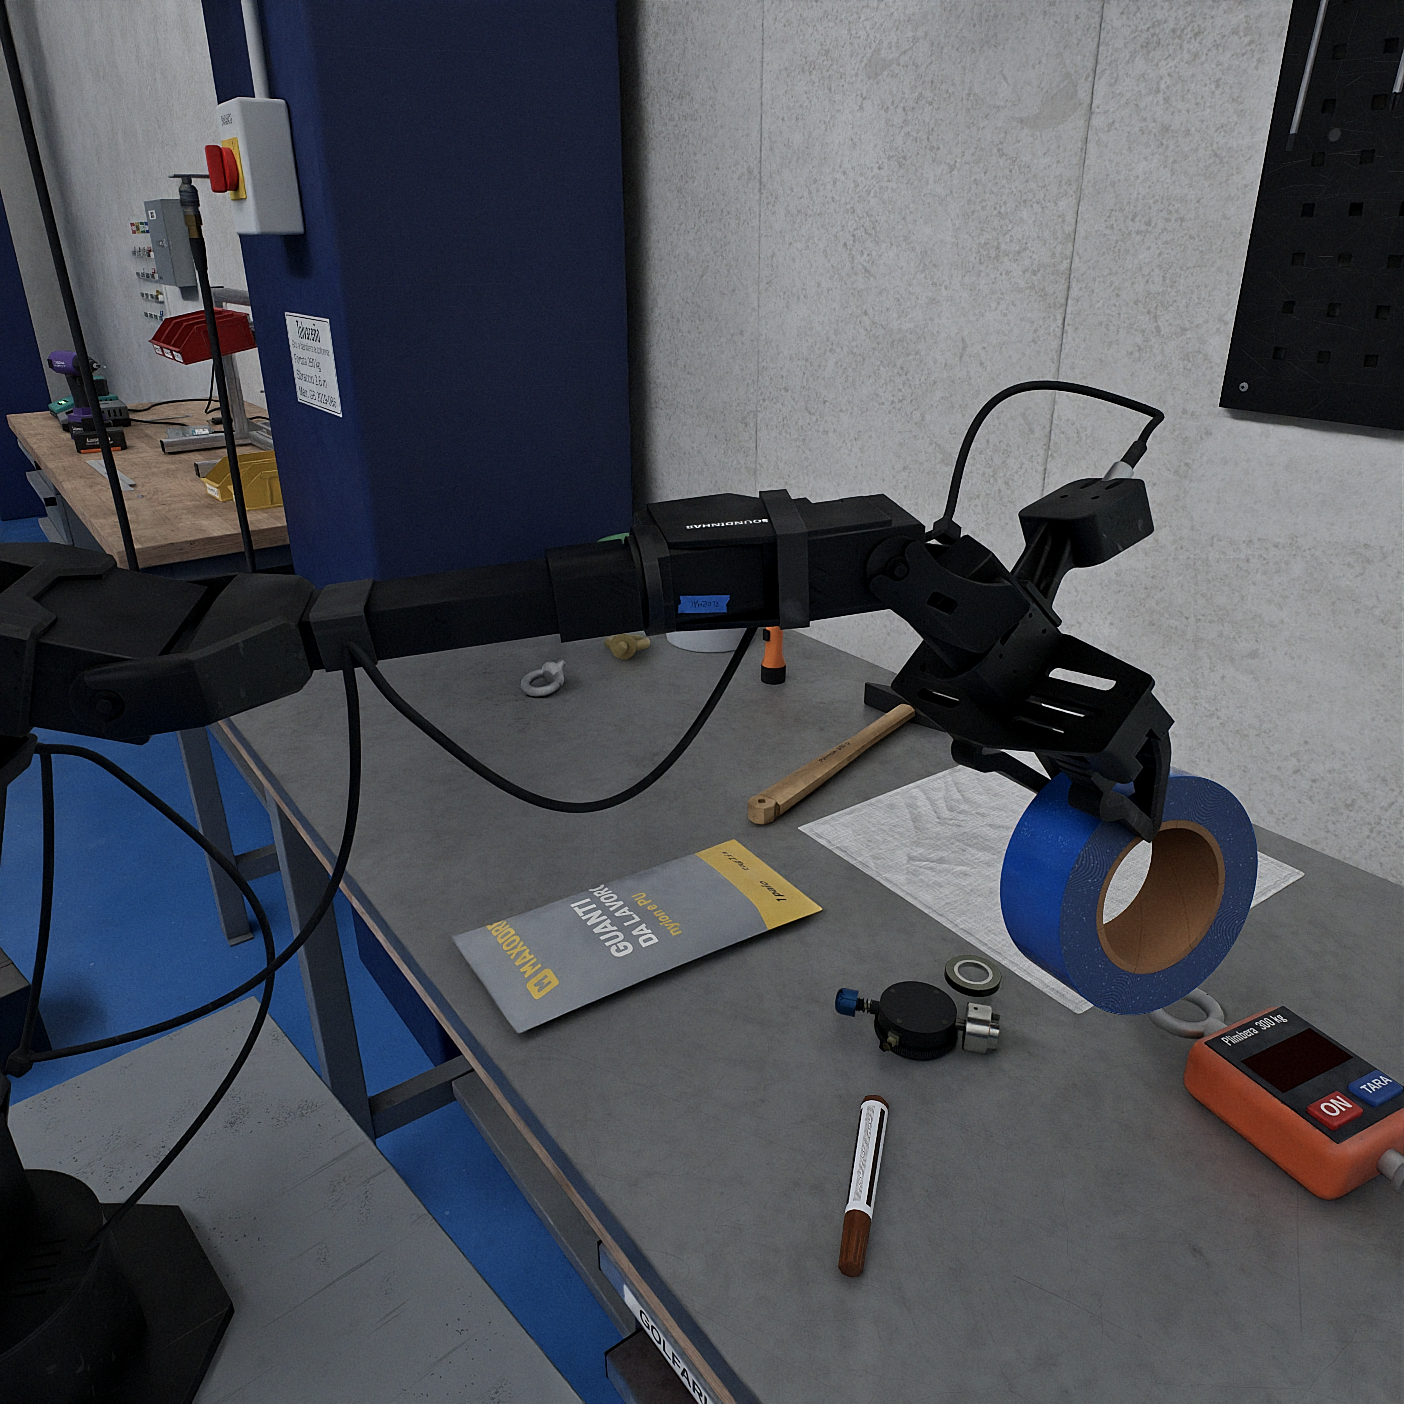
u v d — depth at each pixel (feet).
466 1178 5.629
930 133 3.794
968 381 3.930
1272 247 2.921
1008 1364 1.704
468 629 1.346
